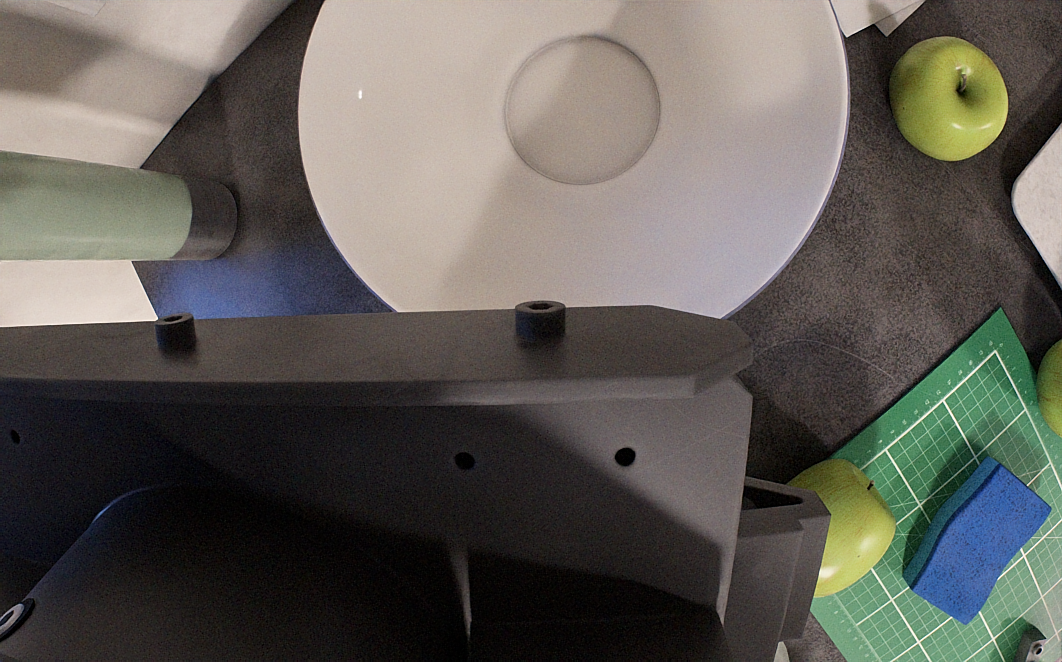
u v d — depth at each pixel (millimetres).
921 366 370
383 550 65
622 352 55
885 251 370
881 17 352
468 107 395
